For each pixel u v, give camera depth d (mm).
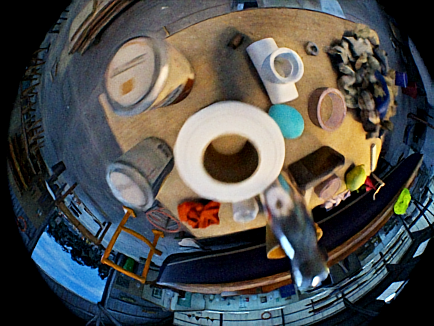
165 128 247
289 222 128
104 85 90
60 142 941
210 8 492
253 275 668
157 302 2895
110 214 1801
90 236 1271
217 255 1110
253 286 633
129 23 440
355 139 253
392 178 538
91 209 1886
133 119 232
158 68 94
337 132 247
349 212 702
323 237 660
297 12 111
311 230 110
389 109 107
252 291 635
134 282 3467
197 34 156
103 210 1770
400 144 969
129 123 236
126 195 175
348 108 212
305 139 260
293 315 2328
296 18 121
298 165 269
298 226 118
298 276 76
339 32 110
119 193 174
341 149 271
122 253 4131
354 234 485
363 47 76
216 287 660
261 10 122
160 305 2741
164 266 1634
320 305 2070
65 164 1192
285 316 2482
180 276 962
